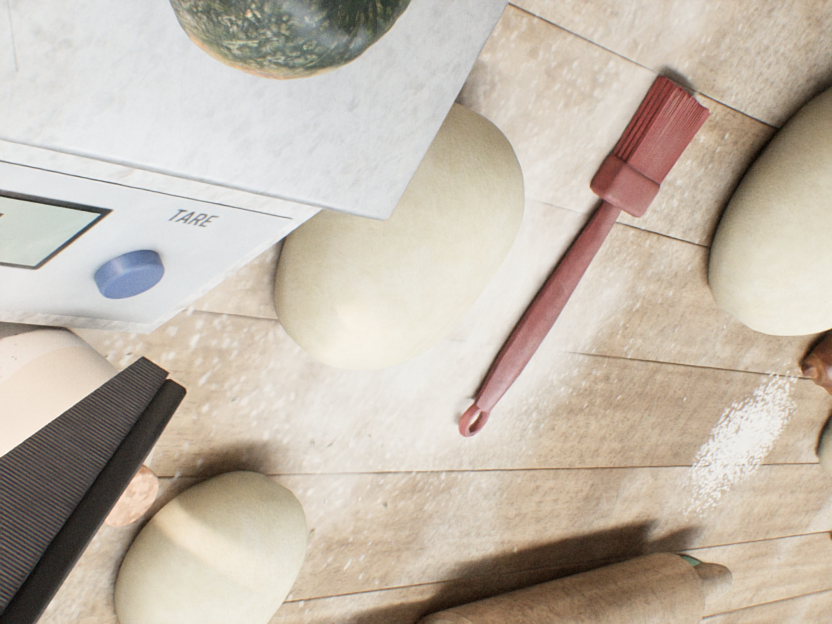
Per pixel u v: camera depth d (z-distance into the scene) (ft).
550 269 2.792
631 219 2.913
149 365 0.426
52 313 1.773
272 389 2.367
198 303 2.126
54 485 0.377
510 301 2.743
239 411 2.336
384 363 2.219
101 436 0.397
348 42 1.293
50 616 2.274
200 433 2.295
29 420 1.729
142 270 1.718
